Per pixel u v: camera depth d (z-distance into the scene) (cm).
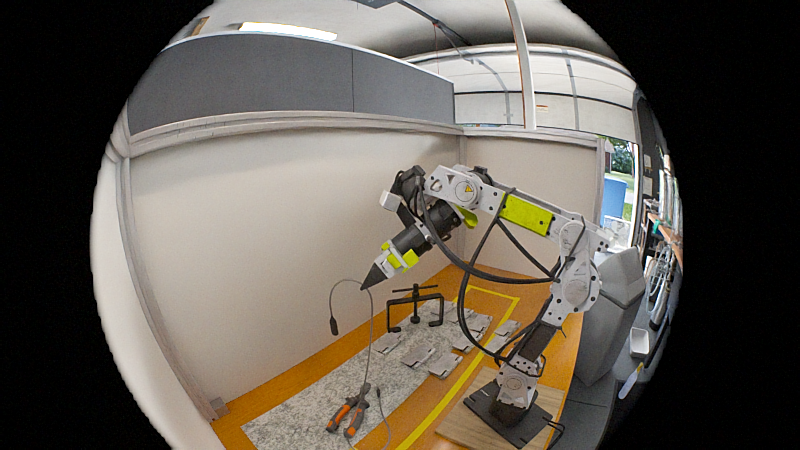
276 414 54.5
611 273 108.2
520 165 109.6
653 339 124.1
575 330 77.5
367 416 56.1
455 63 306.8
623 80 165.2
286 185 62.0
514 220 38.0
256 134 52.8
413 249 47.9
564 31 161.1
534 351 40.9
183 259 44.9
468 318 93.2
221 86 83.6
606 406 94.7
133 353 15.8
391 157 89.4
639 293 99.1
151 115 62.1
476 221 46.9
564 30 158.5
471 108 433.9
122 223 29.6
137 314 27.6
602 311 114.1
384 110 160.2
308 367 72.7
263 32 87.0
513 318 90.6
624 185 370.9
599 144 79.2
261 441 45.5
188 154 41.6
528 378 43.2
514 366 43.8
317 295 76.0
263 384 64.4
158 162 36.5
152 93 57.7
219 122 42.2
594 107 288.2
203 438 26.3
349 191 78.2
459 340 81.1
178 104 71.1
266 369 65.1
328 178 71.5
